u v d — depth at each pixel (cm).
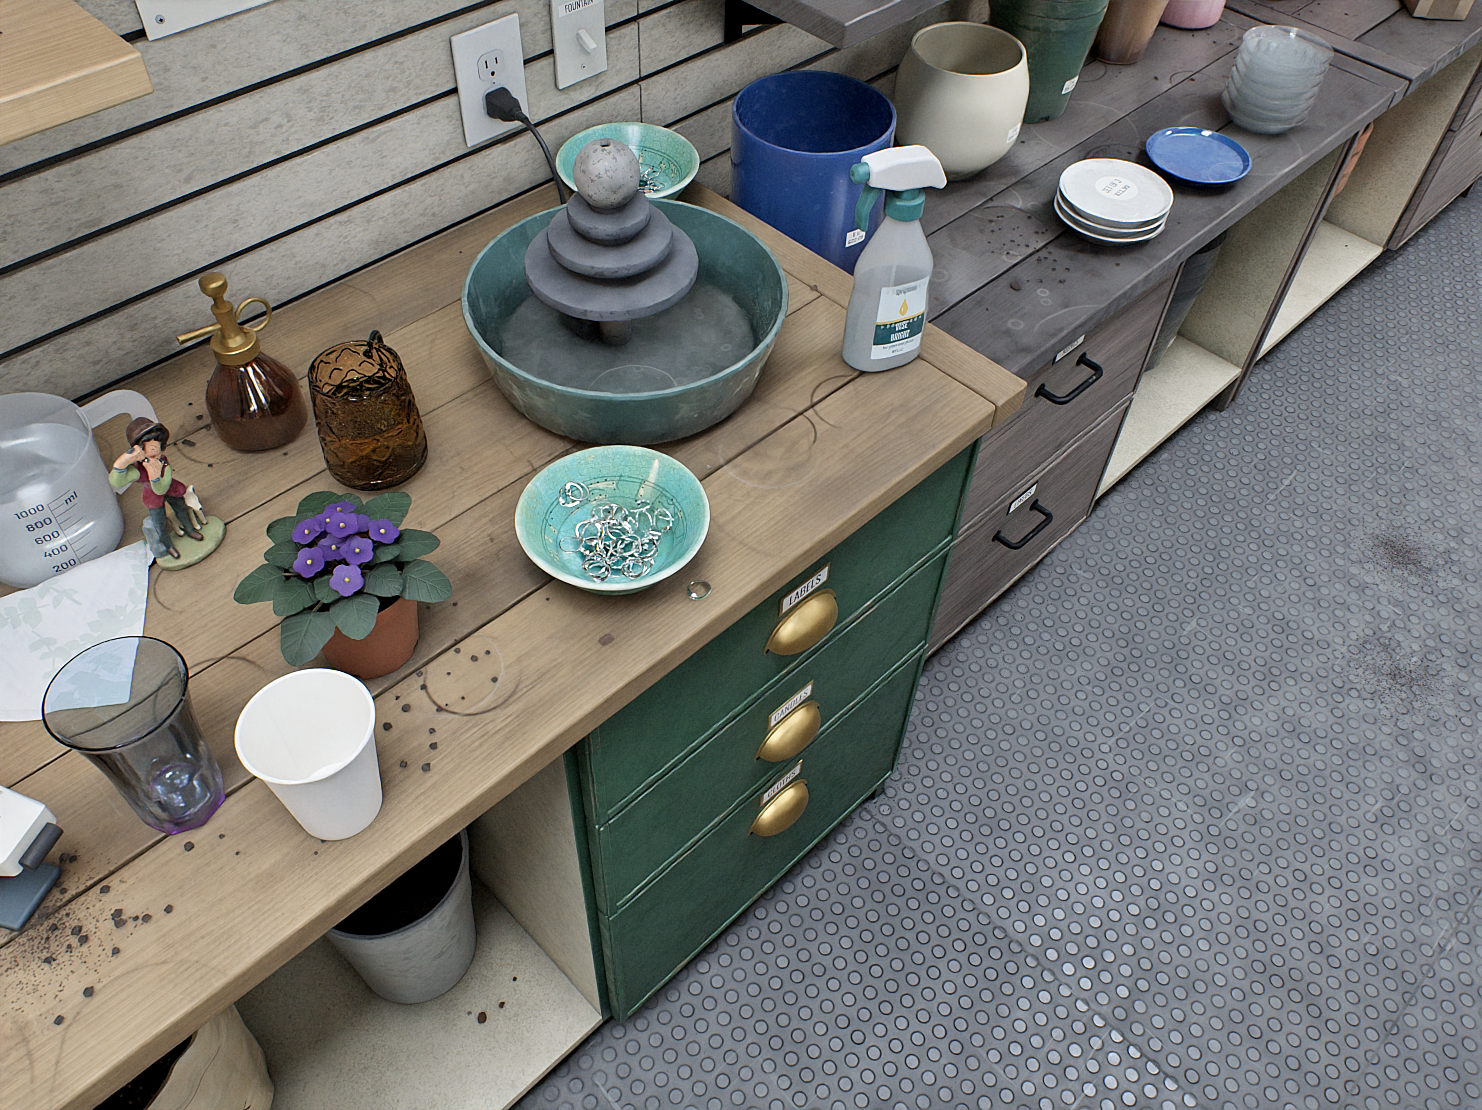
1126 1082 160.8
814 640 118.1
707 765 124.1
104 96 74.7
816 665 130.2
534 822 124.7
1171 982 170.0
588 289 108.9
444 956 145.8
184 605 98.7
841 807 169.3
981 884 178.9
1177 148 174.6
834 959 170.6
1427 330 270.4
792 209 143.4
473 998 153.7
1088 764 193.1
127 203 106.5
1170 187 170.5
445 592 87.9
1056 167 172.9
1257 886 180.0
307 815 81.4
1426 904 179.0
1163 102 186.3
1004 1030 164.8
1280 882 180.6
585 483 103.5
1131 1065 162.3
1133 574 219.9
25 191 99.8
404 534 90.0
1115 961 171.7
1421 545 226.9
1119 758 194.0
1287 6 209.9
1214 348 243.2
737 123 141.6
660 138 138.4
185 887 82.7
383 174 124.0
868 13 120.6
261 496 106.9
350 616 85.0
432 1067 148.0
